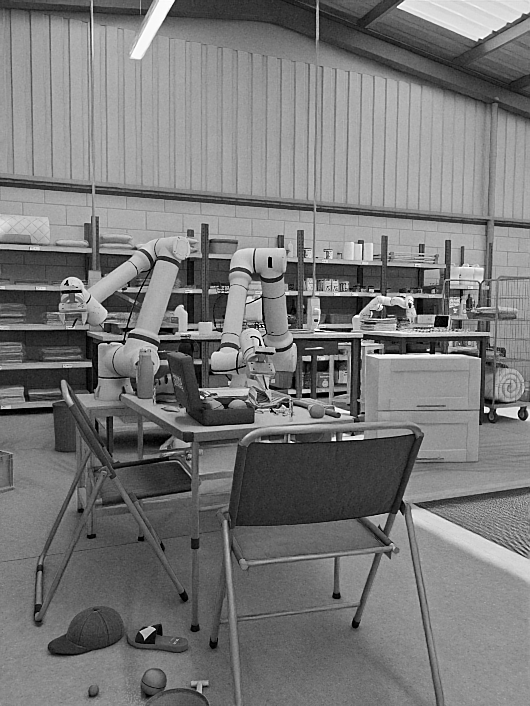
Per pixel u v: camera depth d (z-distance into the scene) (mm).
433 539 2938
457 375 4403
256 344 2568
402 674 1845
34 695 1731
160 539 2910
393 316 8027
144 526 2214
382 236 7774
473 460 4456
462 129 8995
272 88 7741
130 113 7067
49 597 2096
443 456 4431
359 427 1593
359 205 8171
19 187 6606
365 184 8381
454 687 1784
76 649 1942
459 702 1715
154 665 1881
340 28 7889
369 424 1602
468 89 8677
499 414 6520
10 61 6553
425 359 4363
